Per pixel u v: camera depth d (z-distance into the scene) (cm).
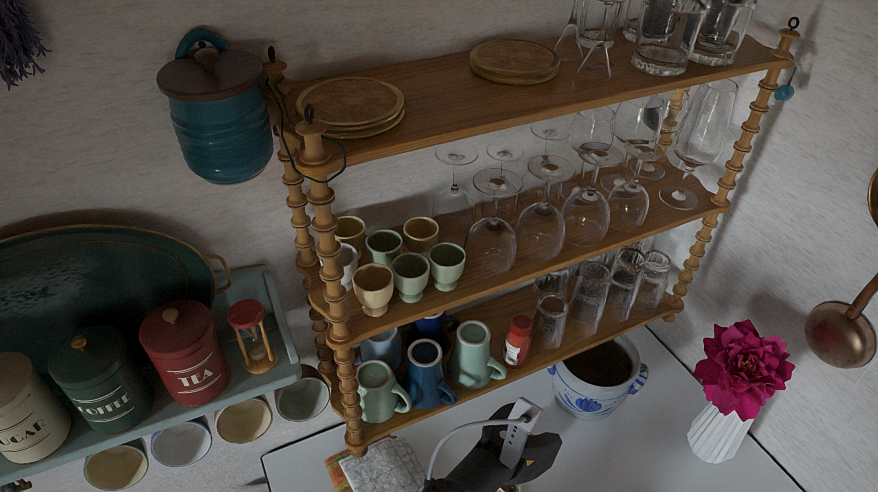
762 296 102.7
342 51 65.8
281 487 103.3
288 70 64.2
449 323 106.0
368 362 88.6
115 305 71.0
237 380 75.6
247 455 107.4
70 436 68.2
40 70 51.0
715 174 105.0
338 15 62.9
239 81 52.5
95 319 70.9
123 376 65.0
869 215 80.5
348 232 81.1
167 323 67.0
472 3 69.5
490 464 77.2
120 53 55.0
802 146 87.4
